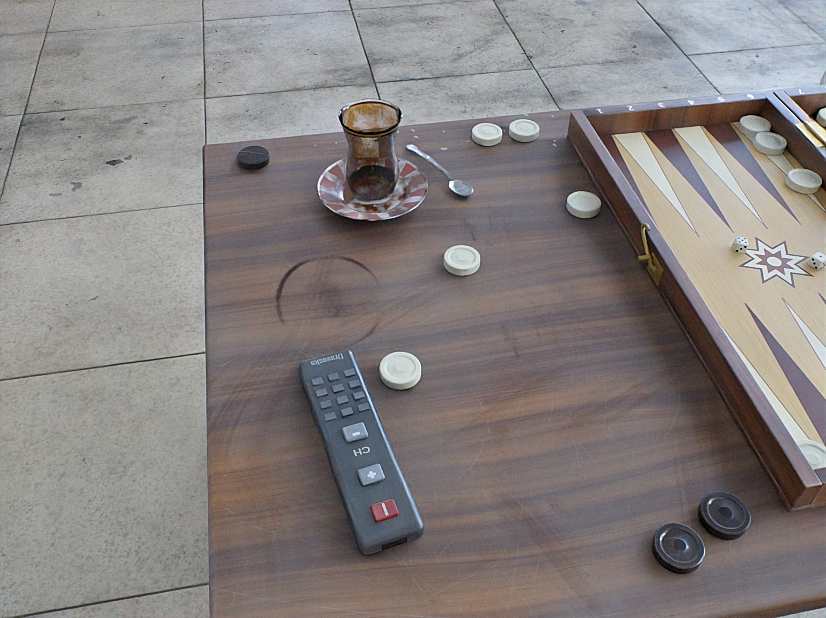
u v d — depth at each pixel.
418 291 0.708
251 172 0.832
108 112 1.799
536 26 2.125
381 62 1.977
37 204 1.560
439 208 0.793
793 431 0.597
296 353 0.654
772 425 0.566
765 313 0.685
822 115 0.896
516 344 0.664
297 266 0.728
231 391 0.625
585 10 2.198
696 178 0.823
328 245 0.751
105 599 0.999
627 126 0.875
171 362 1.276
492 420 0.609
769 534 0.543
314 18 2.143
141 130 1.749
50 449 1.156
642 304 0.700
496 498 0.561
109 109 1.808
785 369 0.640
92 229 1.508
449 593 0.511
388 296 0.703
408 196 0.792
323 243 0.753
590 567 0.525
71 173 1.633
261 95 1.860
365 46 2.035
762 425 0.573
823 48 2.057
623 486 0.569
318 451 0.587
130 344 1.302
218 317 0.682
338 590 0.511
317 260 0.736
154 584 1.013
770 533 0.544
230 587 0.512
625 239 0.762
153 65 1.953
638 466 0.581
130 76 1.914
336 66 1.961
